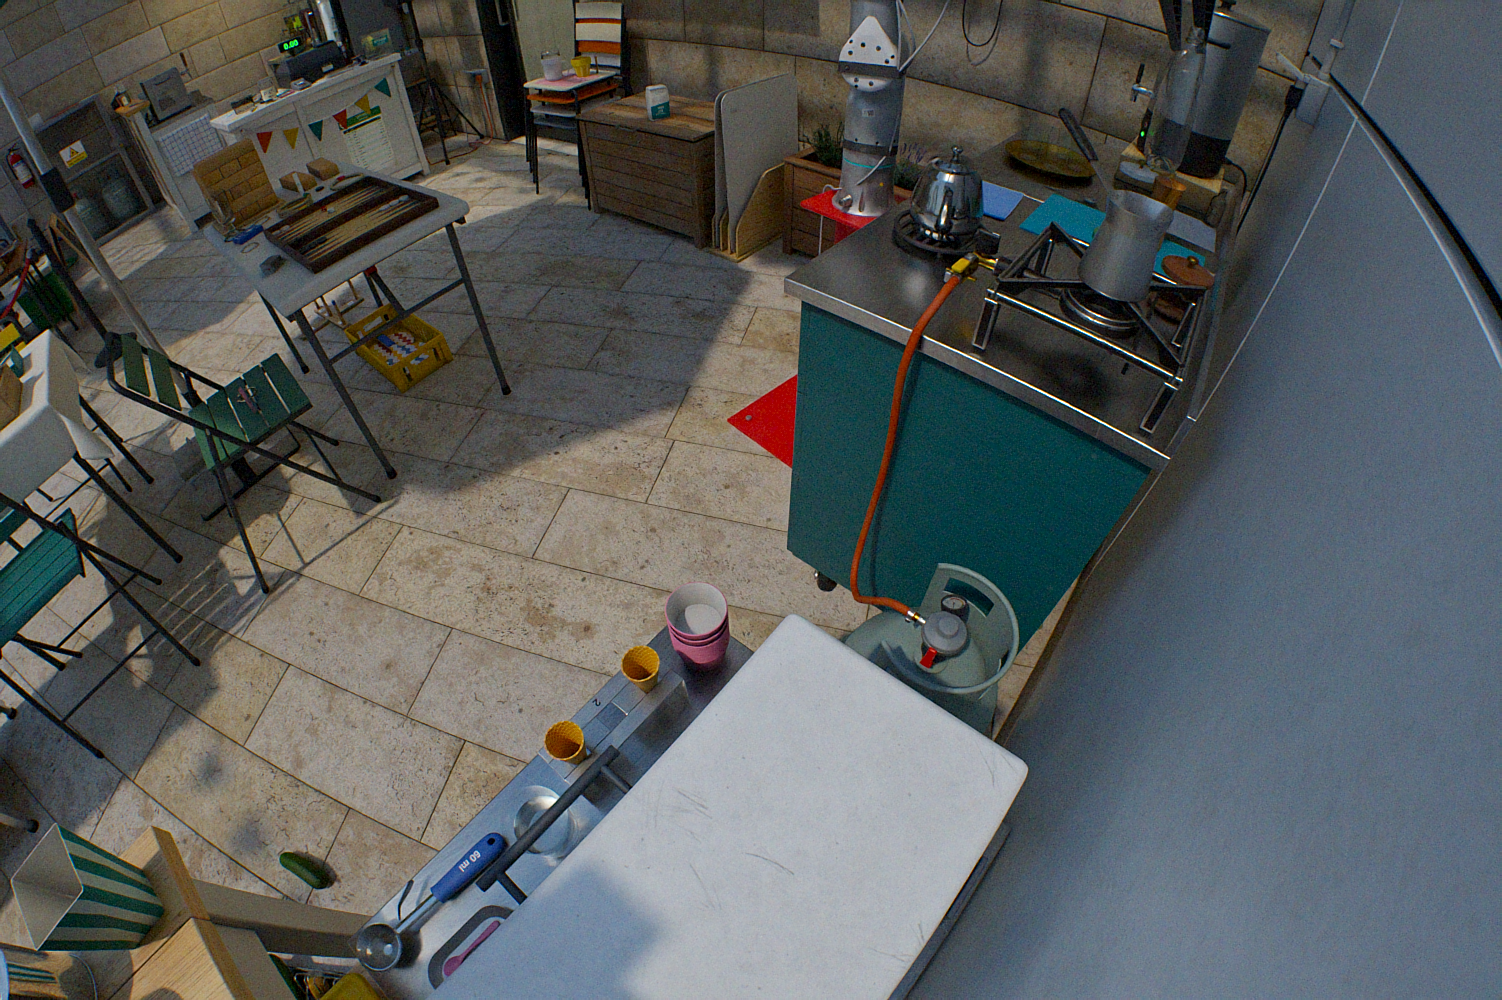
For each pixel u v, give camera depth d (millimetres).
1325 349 447
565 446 1947
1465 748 125
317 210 1618
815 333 1009
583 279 2595
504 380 2076
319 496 1848
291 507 1821
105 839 1096
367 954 572
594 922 415
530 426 2011
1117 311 791
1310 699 246
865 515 1240
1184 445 1015
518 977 386
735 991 383
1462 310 218
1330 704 225
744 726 517
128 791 1190
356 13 3366
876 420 1048
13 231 3308
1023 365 810
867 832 456
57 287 2924
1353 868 149
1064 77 1722
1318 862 171
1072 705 806
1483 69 209
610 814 472
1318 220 615
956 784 476
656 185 2628
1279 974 151
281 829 1184
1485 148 207
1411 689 169
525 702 1416
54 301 2947
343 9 3275
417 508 1803
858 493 1210
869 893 426
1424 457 225
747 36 2372
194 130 3189
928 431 984
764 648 564
